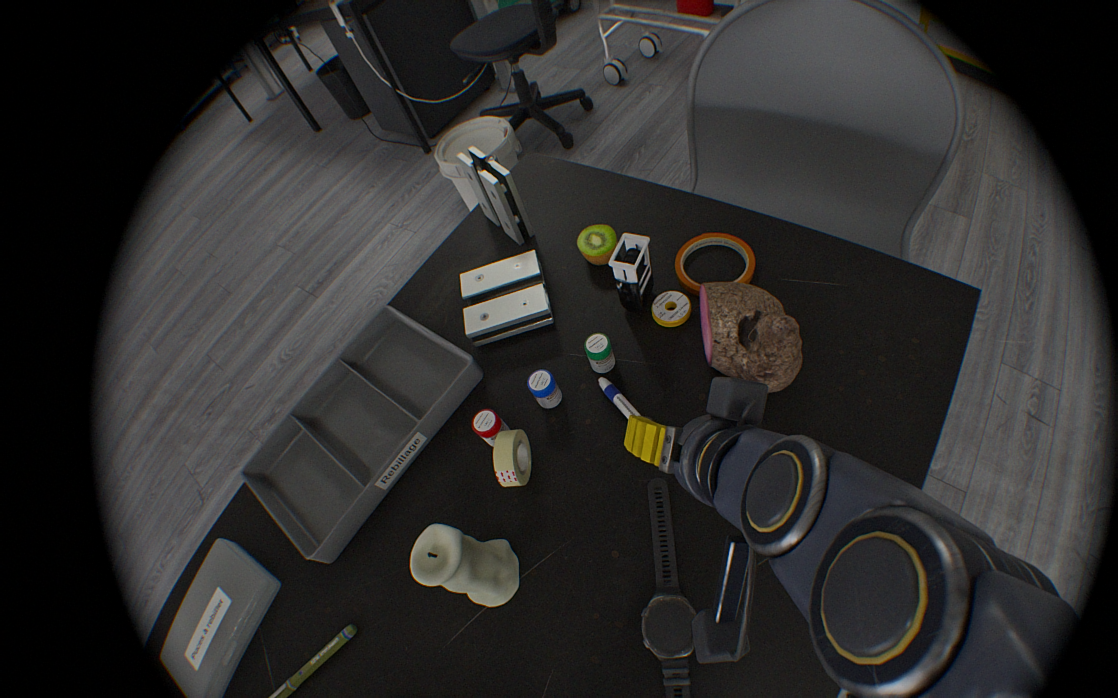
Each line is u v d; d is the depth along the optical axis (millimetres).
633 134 1853
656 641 347
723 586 225
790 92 741
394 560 448
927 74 604
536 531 436
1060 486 993
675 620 352
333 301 1738
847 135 745
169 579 1331
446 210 1848
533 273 534
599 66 2166
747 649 222
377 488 463
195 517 1418
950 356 436
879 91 669
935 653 77
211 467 1498
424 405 519
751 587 207
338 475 500
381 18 1601
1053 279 1236
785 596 374
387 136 2241
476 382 517
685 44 2139
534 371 516
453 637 406
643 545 413
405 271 1729
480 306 526
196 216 2378
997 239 1334
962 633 76
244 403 1598
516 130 2023
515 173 682
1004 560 91
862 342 460
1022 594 73
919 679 79
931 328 453
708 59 745
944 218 1404
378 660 407
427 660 400
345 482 494
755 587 381
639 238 466
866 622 92
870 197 793
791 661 352
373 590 438
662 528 413
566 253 587
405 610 424
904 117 672
